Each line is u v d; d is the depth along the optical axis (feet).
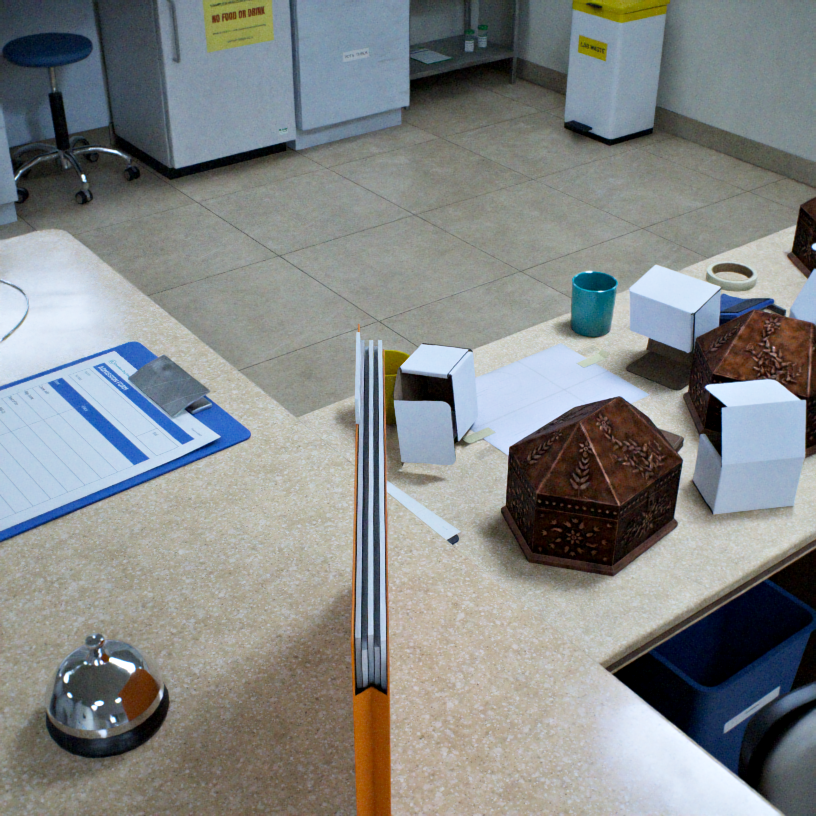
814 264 7.366
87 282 4.466
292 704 2.679
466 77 19.380
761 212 14.742
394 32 16.422
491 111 17.945
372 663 1.884
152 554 3.123
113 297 4.363
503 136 17.019
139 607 2.949
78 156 16.318
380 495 2.155
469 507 5.449
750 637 7.325
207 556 3.117
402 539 3.179
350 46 16.081
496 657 2.806
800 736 4.118
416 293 12.848
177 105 14.899
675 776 2.508
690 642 7.460
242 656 2.807
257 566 3.083
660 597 4.932
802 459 5.315
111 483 3.368
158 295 12.795
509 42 19.285
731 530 5.310
